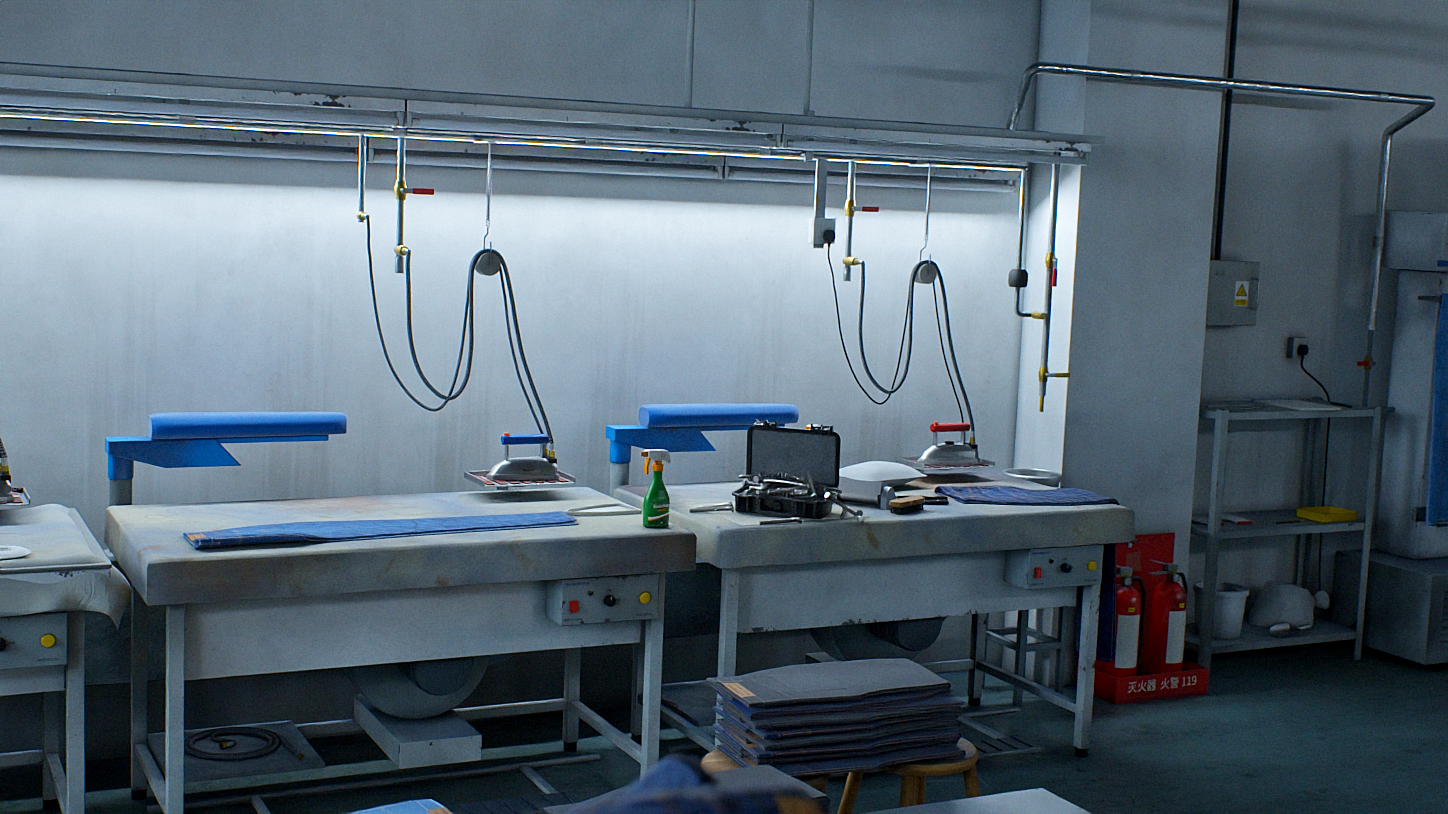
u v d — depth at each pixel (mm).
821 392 6339
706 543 5059
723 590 5104
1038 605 5691
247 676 5527
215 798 4838
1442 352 7017
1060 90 6463
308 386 5502
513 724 5875
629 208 5916
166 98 5207
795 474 5376
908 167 6267
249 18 5286
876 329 6411
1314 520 7137
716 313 6111
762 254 6163
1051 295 6360
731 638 5110
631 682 6137
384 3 5462
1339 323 7437
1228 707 6425
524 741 5697
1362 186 7401
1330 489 7532
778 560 5065
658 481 4961
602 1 5783
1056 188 6312
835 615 5347
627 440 5715
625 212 5911
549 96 5741
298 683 5603
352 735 5688
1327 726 6231
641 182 5924
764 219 6150
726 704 4029
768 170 6134
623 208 5906
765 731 3890
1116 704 6405
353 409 5575
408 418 5660
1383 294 7532
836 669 4185
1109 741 5949
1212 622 6826
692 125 5420
